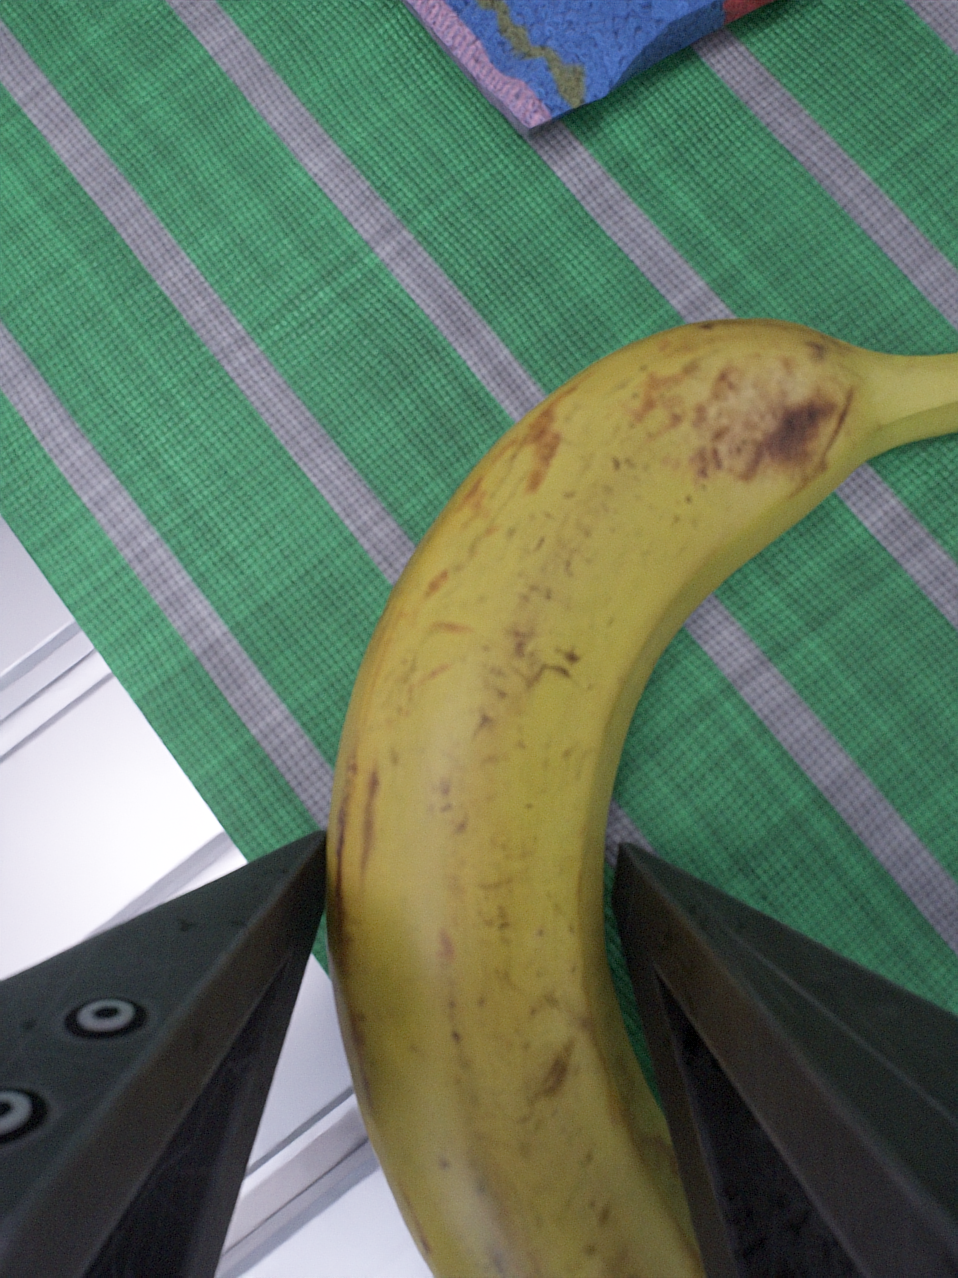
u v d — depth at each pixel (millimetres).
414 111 149
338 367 144
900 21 146
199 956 84
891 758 131
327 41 152
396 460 142
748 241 142
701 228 143
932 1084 68
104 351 147
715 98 146
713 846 131
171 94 152
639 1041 128
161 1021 73
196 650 140
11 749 143
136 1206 86
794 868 130
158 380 146
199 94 152
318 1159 142
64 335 148
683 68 147
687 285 142
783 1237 86
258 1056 98
